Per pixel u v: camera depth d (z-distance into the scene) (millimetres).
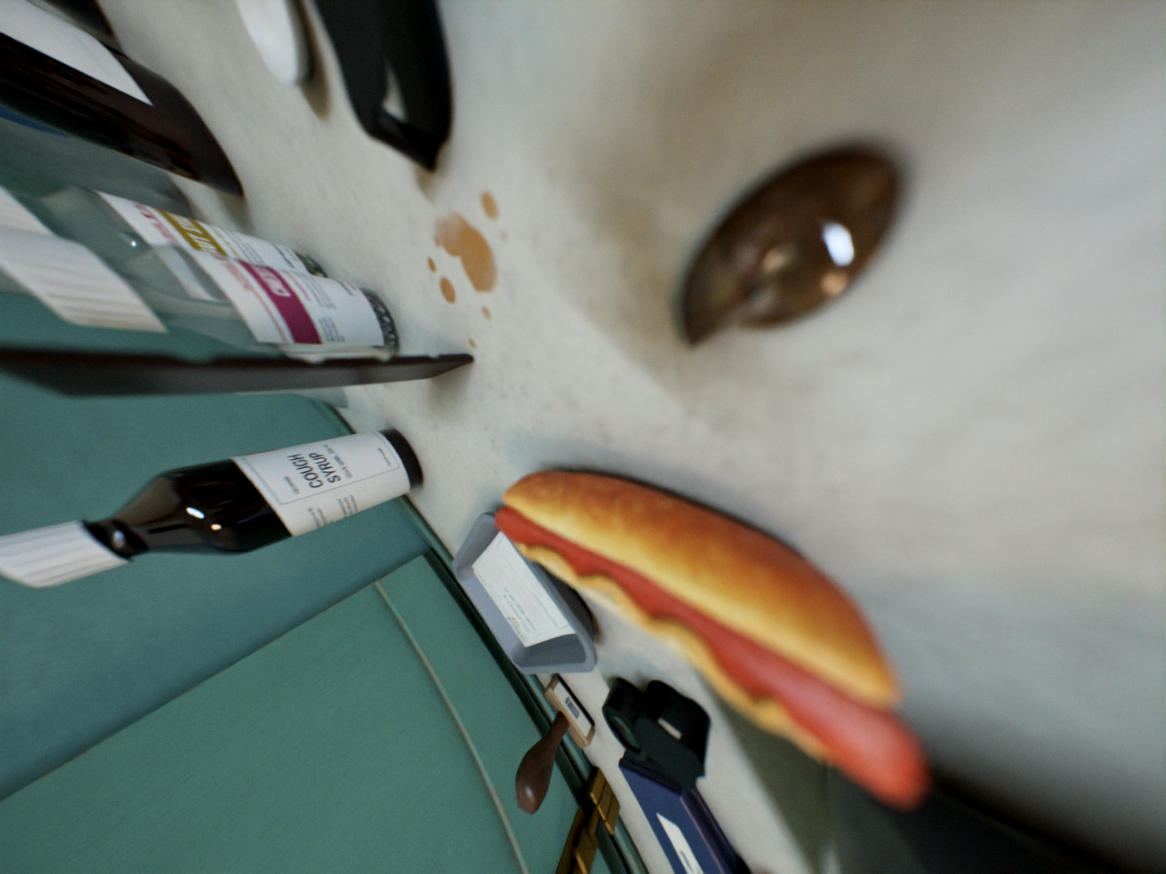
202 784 239
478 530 227
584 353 126
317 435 436
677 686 176
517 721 306
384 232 183
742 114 75
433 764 274
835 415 82
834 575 99
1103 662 78
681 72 79
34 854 221
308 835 241
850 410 80
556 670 232
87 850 224
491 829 271
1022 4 58
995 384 68
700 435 108
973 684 92
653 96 84
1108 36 56
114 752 238
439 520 349
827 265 67
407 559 383
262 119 209
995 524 76
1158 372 62
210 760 244
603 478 125
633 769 226
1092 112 58
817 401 84
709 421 104
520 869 270
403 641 308
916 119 64
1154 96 56
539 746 255
